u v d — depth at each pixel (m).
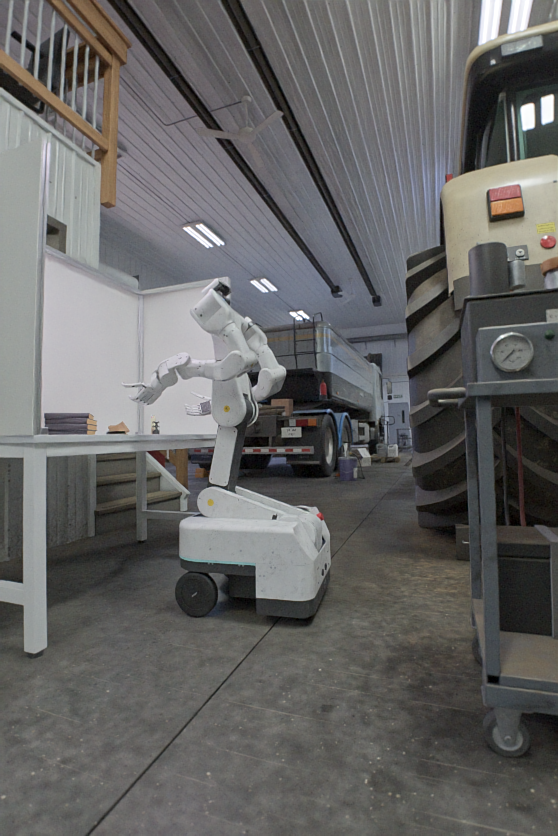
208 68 5.532
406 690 1.178
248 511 1.822
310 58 5.409
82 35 3.117
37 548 1.405
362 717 1.068
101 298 2.728
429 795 0.817
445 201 2.423
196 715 1.088
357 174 7.985
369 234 10.455
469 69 3.115
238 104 6.164
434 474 2.487
